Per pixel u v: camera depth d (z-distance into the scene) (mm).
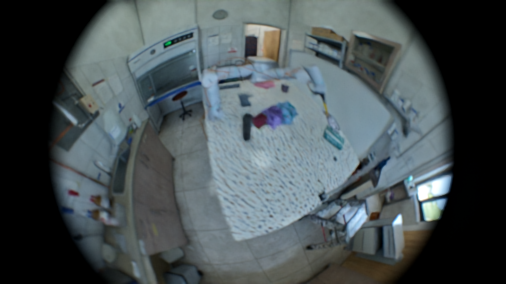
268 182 616
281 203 537
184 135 1785
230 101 1085
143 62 528
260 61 1885
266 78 784
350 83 557
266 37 2024
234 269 528
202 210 1084
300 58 1060
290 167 674
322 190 565
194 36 703
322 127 922
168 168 1172
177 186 1227
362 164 993
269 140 797
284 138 814
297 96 1245
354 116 673
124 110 579
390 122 223
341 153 743
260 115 936
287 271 462
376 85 330
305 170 660
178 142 1687
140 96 950
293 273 412
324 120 996
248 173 647
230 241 854
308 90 1251
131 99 710
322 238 751
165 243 337
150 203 502
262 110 970
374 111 385
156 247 211
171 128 1895
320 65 823
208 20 755
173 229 607
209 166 1468
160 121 1964
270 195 568
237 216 488
